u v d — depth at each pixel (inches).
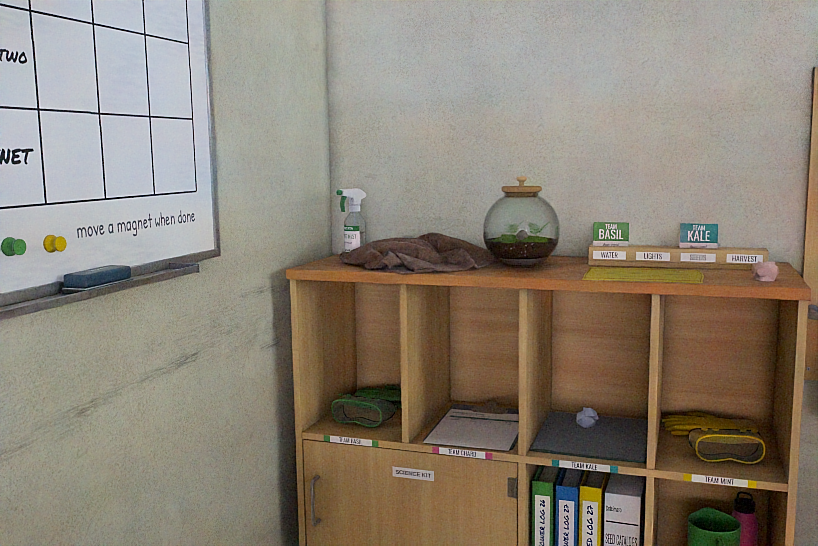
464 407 91.34
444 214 92.68
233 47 75.41
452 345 93.55
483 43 88.51
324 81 94.15
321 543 85.50
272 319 84.32
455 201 92.05
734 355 83.83
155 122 63.96
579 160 87.02
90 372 58.78
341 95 94.61
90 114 57.04
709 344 84.47
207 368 73.16
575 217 88.02
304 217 90.49
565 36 85.66
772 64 79.79
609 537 77.39
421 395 84.03
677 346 85.53
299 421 84.11
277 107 83.76
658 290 70.27
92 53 57.02
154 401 66.00
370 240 96.05
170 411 68.11
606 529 77.37
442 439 81.15
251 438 81.07
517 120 88.52
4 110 49.92
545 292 84.39
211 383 73.86
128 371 62.79
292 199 87.62
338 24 93.49
